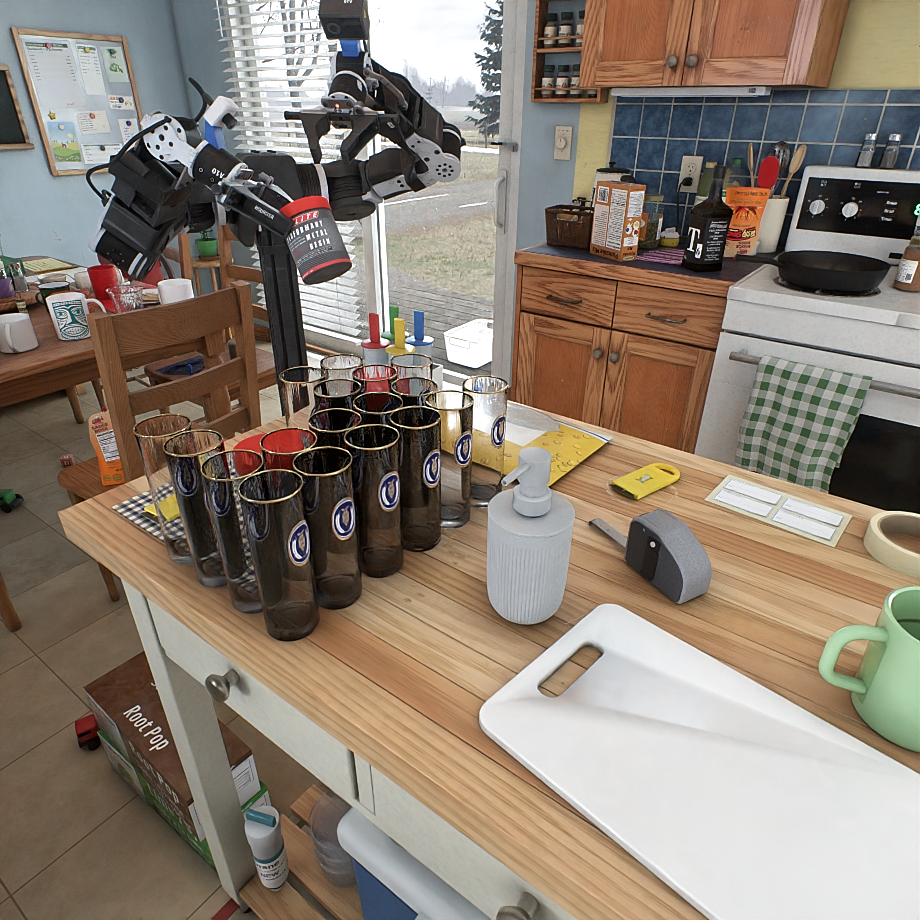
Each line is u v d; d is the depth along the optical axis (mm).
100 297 2085
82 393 3289
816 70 1713
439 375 1048
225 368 1544
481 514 745
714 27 1736
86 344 1716
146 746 1208
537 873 414
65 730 1529
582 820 426
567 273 1975
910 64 1759
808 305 1547
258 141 3508
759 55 1703
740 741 470
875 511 757
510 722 483
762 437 1670
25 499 2419
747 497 780
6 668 1695
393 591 626
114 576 2028
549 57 2331
